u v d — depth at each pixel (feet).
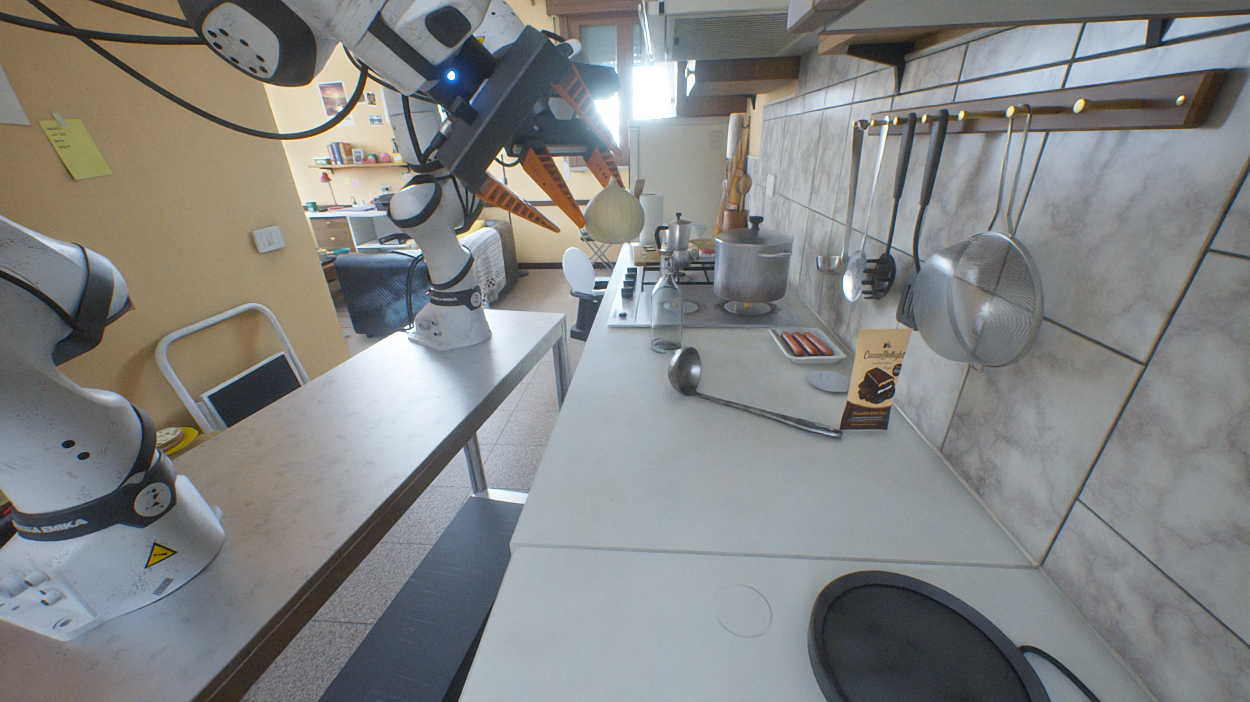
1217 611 1.117
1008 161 1.802
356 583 5.075
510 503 4.987
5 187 3.291
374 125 15.877
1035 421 1.662
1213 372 1.129
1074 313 1.508
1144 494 1.287
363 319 11.237
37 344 1.362
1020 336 1.734
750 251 3.679
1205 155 1.148
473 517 4.814
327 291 6.470
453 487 6.460
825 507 1.936
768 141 5.904
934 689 1.245
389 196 15.923
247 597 1.709
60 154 3.587
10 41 3.310
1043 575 1.610
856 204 3.208
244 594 1.721
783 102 5.185
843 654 1.336
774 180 5.483
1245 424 1.066
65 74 3.615
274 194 5.572
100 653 1.532
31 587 1.557
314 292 6.228
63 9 3.600
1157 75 1.261
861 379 2.282
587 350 3.469
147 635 1.584
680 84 7.583
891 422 2.491
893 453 2.249
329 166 15.868
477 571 4.202
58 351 1.474
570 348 10.720
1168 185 1.231
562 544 1.797
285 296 5.748
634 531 1.847
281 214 5.677
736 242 3.718
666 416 2.609
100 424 1.531
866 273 2.793
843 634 1.389
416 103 3.106
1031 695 1.223
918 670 1.290
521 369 3.562
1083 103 1.266
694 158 8.140
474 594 3.987
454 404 2.946
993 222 1.725
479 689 1.326
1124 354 1.357
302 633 4.566
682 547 1.767
